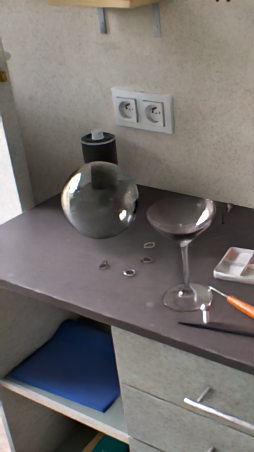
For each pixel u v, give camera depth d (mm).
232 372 867
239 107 1175
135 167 1386
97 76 1322
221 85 1174
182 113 1251
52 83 1401
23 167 1297
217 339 881
